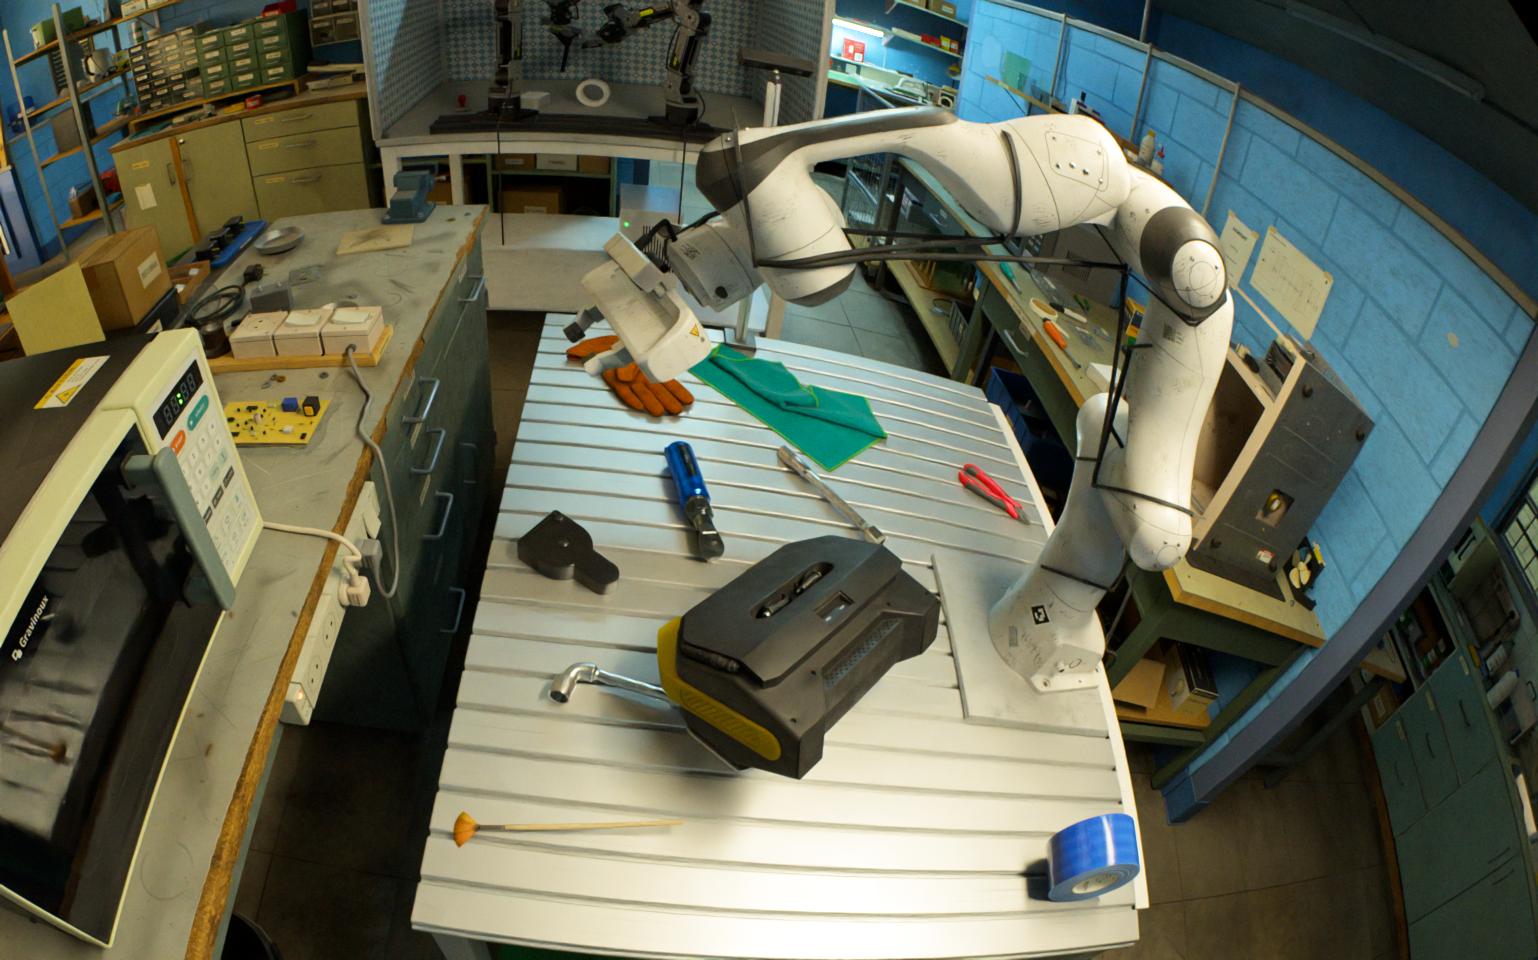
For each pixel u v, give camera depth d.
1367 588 0.631
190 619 0.690
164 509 0.613
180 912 0.597
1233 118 0.621
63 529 0.468
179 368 0.588
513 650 0.902
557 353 1.257
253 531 0.803
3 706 0.421
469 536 1.768
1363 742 1.383
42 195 3.421
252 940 1.312
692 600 0.937
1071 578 0.702
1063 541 0.706
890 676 0.869
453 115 1.737
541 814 0.787
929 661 0.876
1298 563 0.834
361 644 1.326
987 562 0.972
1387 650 0.781
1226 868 1.295
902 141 0.409
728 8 1.795
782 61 0.767
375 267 1.229
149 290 1.095
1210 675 1.200
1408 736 1.034
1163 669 1.193
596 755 0.823
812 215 0.499
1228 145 0.707
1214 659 1.265
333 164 2.676
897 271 2.619
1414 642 1.104
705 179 0.507
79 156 3.608
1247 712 1.102
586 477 1.064
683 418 1.141
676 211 2.088
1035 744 0.800
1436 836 0.749
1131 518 0.553
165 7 2.110
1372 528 0.595
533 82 2.175
